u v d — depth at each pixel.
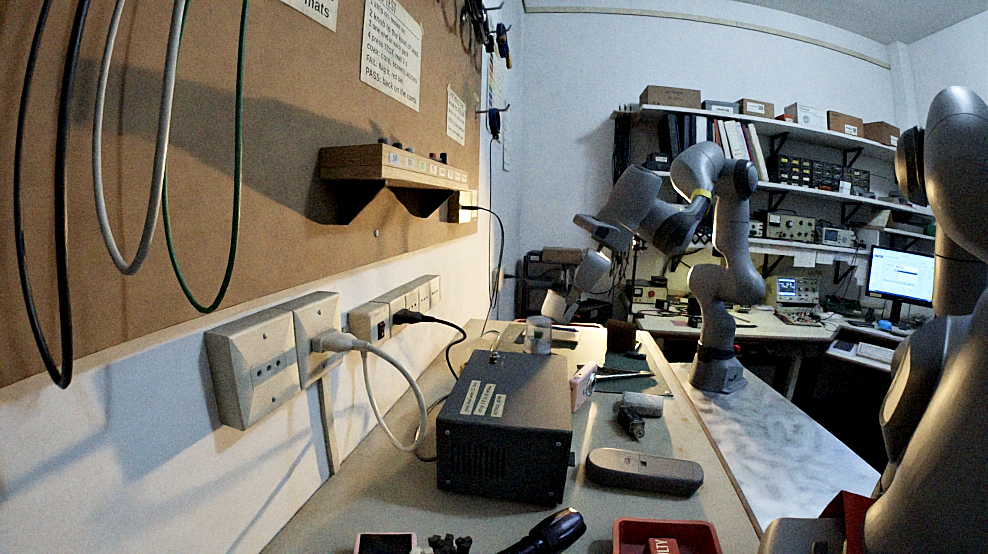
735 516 0.366
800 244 1.727
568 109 2.241
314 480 0.426
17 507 0.096
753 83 1.948
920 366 0.118
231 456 0.296
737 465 0.721
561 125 2.267
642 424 0.564
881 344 1.930
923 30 1.150
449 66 0.782
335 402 0.478
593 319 1.952
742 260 1.011
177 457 0.237
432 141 0.724
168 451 0.229
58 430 0.141
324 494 0.420
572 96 2.221
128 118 0.173
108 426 0.180
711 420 0.925
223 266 0.272
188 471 0.246
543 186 2.355
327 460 0.457
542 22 2.171
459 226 0.960
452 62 0.799
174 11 0.112
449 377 0.785
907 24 1.208
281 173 0.331
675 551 0.305
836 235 1.703
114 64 0.153
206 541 0.250
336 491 0.429
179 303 0.231
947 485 0.064
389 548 0.321
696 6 1.935
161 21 0.176
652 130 2.154
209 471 0.268
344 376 0.500
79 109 0.138
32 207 0.119
